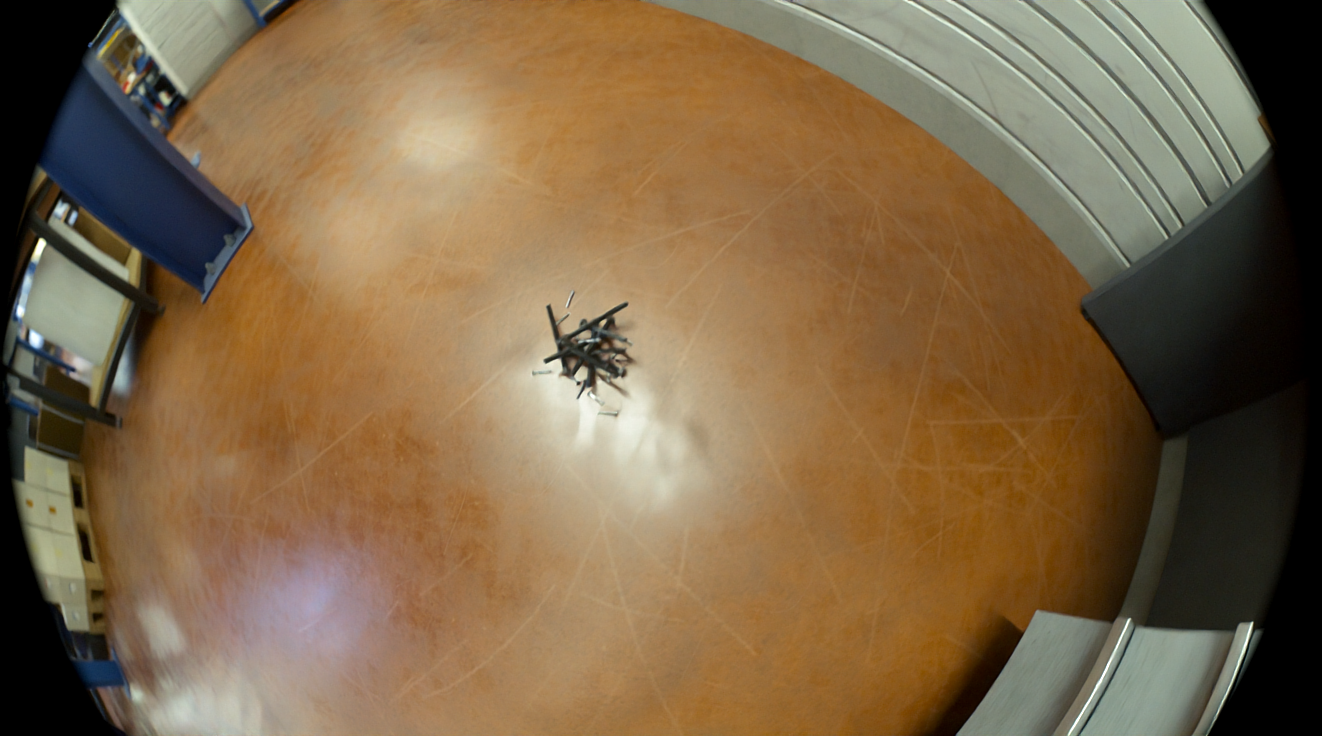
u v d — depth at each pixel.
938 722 0.408
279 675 0.416
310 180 0.745
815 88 0.774
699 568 0.512
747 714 0.445
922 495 0.528
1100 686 0.147
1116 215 0.460
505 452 0.557
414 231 0.670
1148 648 0.119
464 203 0.682
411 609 0.487
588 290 0.624
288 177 0.762
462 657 0.468
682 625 0.489
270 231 0.706
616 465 0.552
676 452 0.556
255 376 0.595
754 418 0.567
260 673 0.408
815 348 0.594
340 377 0.591
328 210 0.705
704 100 0.751
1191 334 0.327
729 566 0.511
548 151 0.712
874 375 0.582
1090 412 0.550
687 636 0.484
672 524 0.529
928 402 0.568
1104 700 0.132
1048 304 0.619
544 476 0.548
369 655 0.457
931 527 0.514
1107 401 0.554
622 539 0.524
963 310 0.612
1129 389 0.559
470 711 0.440
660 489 0.542
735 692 0.457
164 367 0.610
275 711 0.381
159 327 0.653
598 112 0.743
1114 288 0.489
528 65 0.812
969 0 0.398
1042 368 0.580
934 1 0.457
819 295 0.619
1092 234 0.550
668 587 0.505
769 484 0.541
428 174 0.711
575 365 0.546
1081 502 0.500
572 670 0.469
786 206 0.667
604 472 0.549
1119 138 0.344
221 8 1.061
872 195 0.679
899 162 0.709
